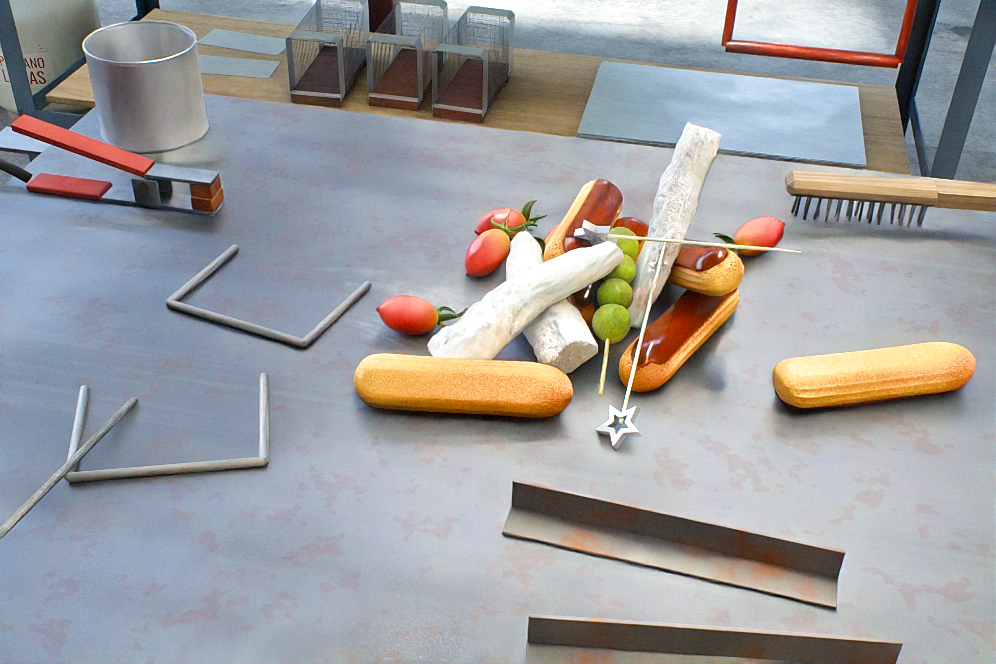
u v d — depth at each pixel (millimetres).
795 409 792
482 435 771
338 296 900
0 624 635
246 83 2663
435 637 634
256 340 850
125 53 1117
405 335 860
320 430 771
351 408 790
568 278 817
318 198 1023
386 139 1120
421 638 634
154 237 962
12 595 651
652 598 661
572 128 2523
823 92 2668
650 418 790
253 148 1097
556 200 1032
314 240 966
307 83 2612
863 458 764
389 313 840
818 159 2395
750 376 832
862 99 2684
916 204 990
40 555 675
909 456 767
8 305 877
